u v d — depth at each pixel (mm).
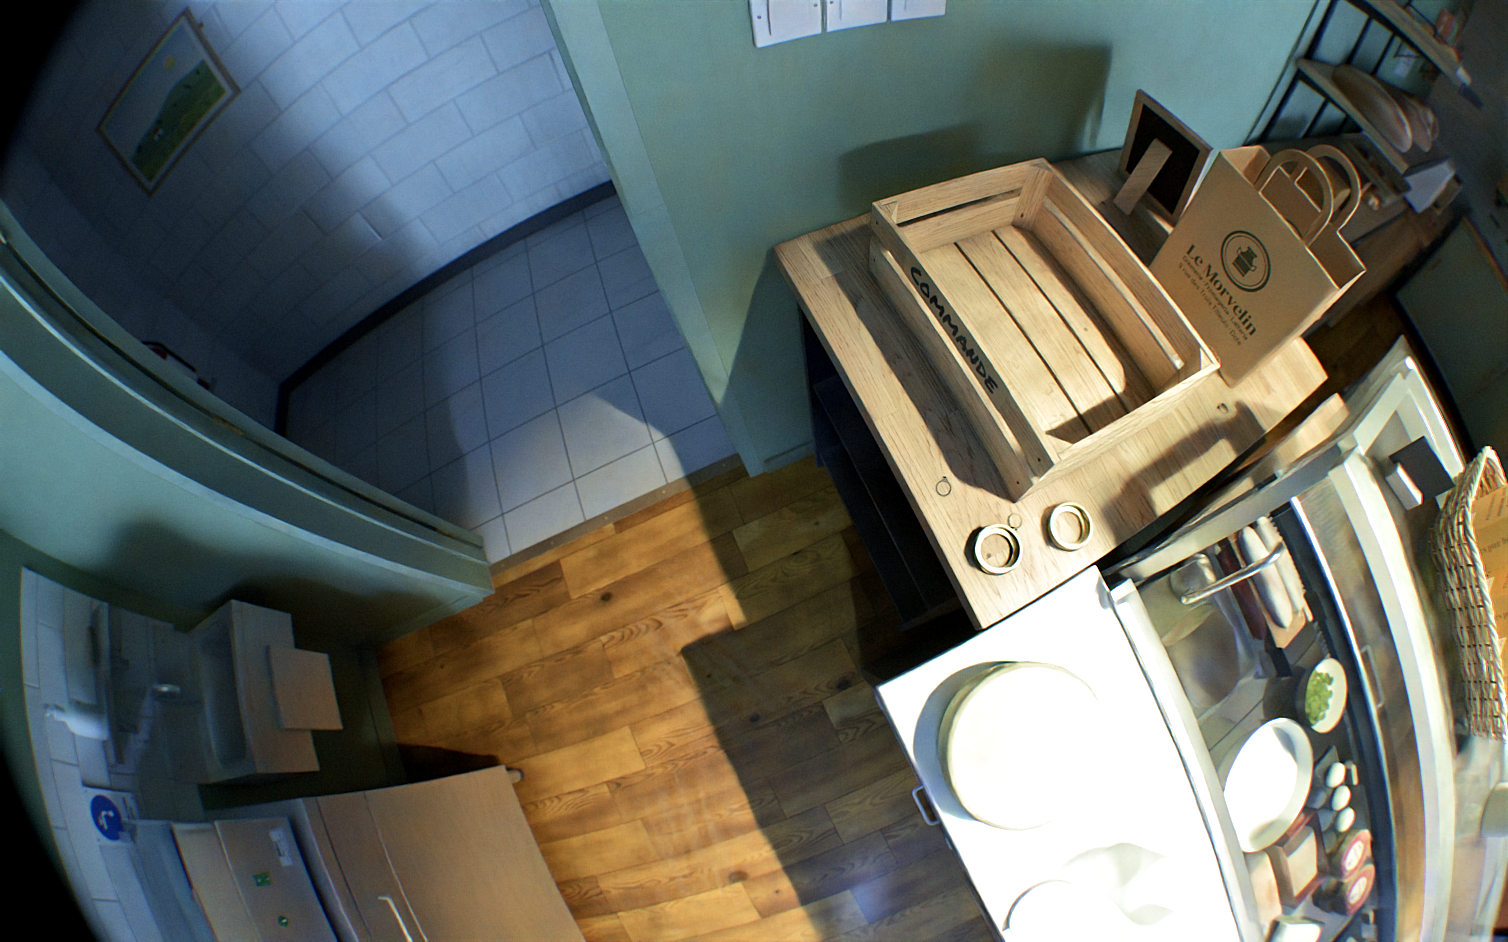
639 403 1763
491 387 1834
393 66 1137
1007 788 476
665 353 1830
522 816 1134
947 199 680
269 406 1768
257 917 258
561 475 1682
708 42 469
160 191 723
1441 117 959
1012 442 586
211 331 1356
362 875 529
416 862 685
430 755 1332
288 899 350
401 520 1185
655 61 465
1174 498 620
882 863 1202
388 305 1979
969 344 576
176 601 643
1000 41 588
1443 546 233
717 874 1206
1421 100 606
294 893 373
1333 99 687
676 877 1203
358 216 1537
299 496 806
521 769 1325
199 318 1259
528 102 1584
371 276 1806
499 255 2105
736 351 1034
